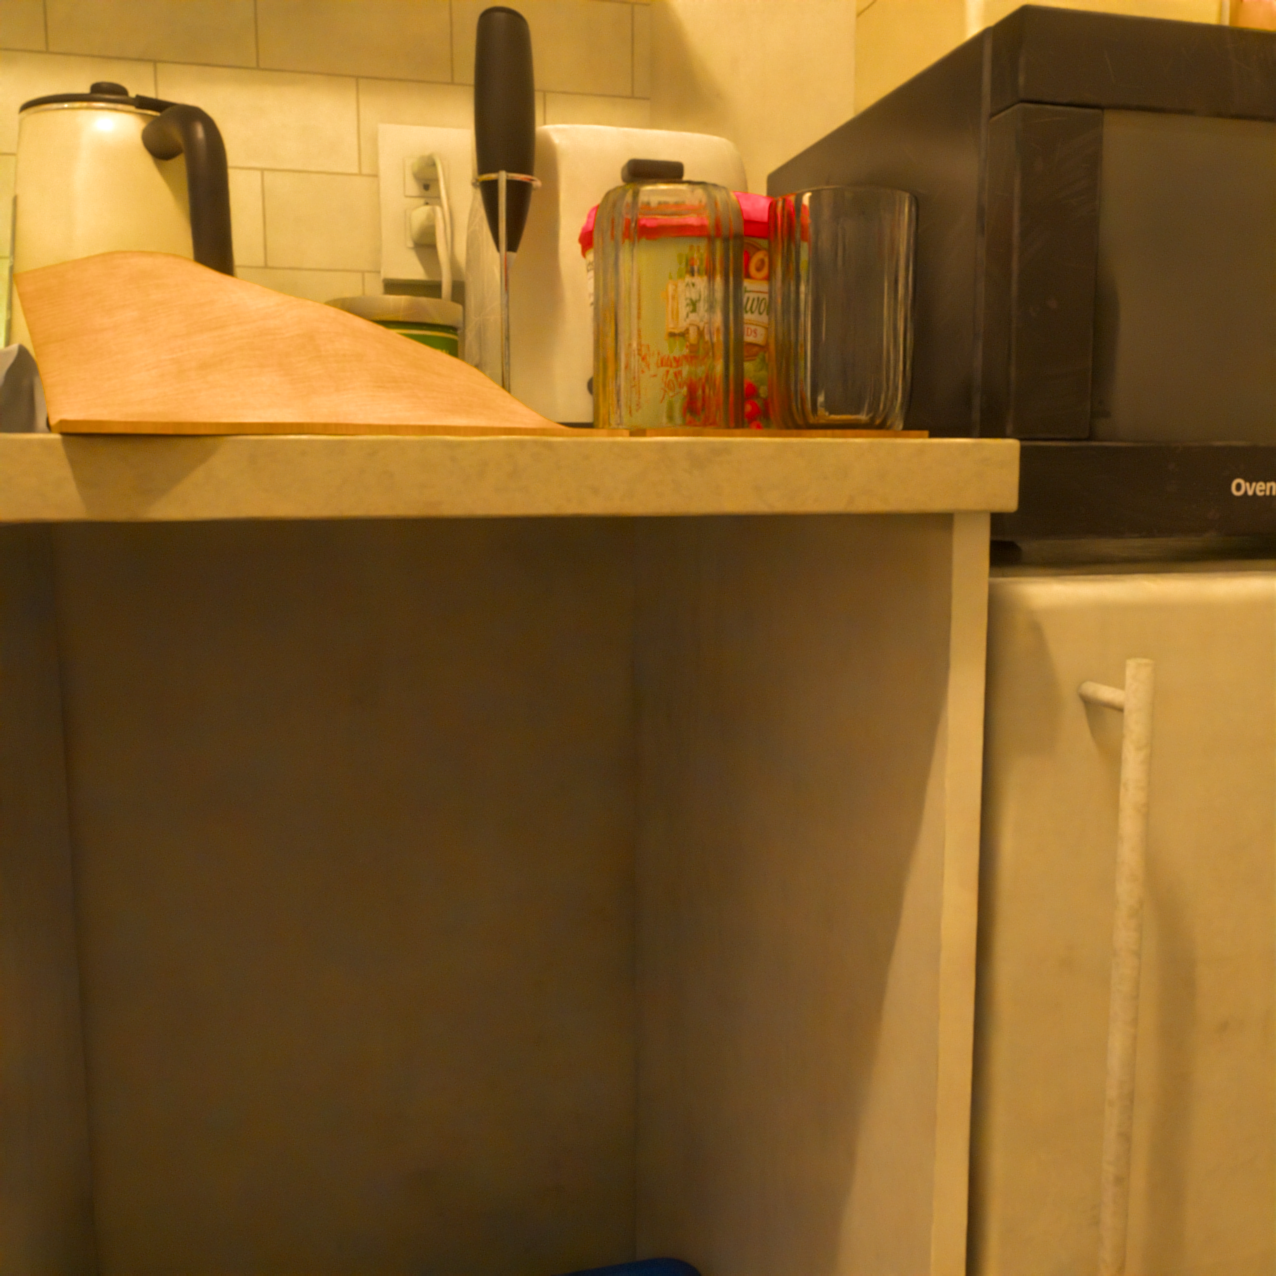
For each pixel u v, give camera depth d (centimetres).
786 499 48.3
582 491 46.2
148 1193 104.4
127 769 99.8
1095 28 56.6
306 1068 106.6
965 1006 55.8
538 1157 113.1
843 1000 65.9
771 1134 77.7
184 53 93.9
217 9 94.1
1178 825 59.1
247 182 96.1
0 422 62.9
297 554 101.1
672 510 47.2
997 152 58.0
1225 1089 61.8
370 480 44.2
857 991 64.1
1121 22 56.9
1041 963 58.1
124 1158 103.6
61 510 41.7
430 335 76.5
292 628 101.7
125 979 101.8
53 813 93.4
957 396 62.4
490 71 65.7
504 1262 113.5
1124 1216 55.7
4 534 81.9
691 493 47.3
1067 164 57.1
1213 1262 63.0
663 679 98.7
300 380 54.4
